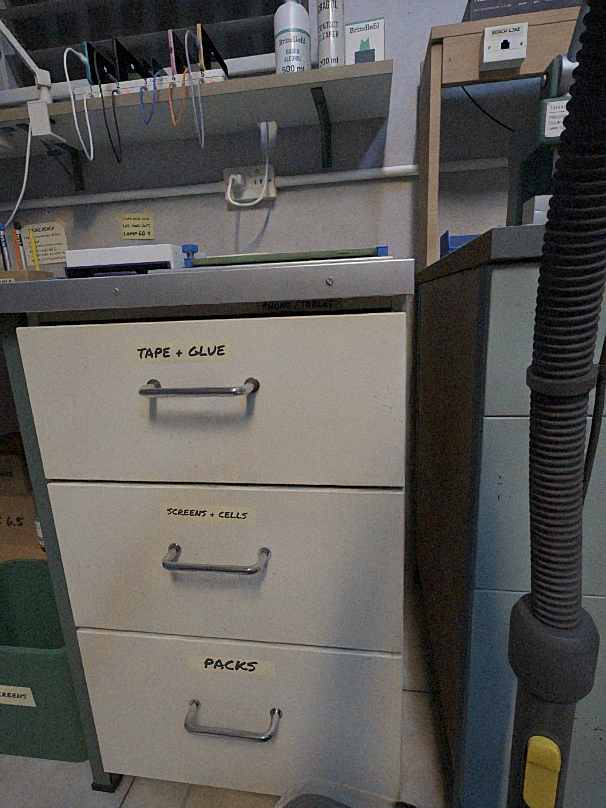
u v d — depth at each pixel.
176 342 0.449
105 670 0.575
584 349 0.235
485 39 0.677
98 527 0.521
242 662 0.537
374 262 0.394
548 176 0.536
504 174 0.931
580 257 0.206
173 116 0.805
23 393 0.517
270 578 0.502
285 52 0.834
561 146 0.194
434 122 0.747
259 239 1.041
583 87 0.171
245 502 0.483
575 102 0.177
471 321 0.464
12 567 0.867
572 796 0.497
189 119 0.904
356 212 0.994
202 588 0.520
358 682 0.518
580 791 0.494
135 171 1.046
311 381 0.438
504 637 0.461
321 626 0.507
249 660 0.535
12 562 0.866
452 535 0.584
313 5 0.909
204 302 0.426
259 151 0.994
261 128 0.981
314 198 1.000
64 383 0.481
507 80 0.860
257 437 0.461
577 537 0.283
